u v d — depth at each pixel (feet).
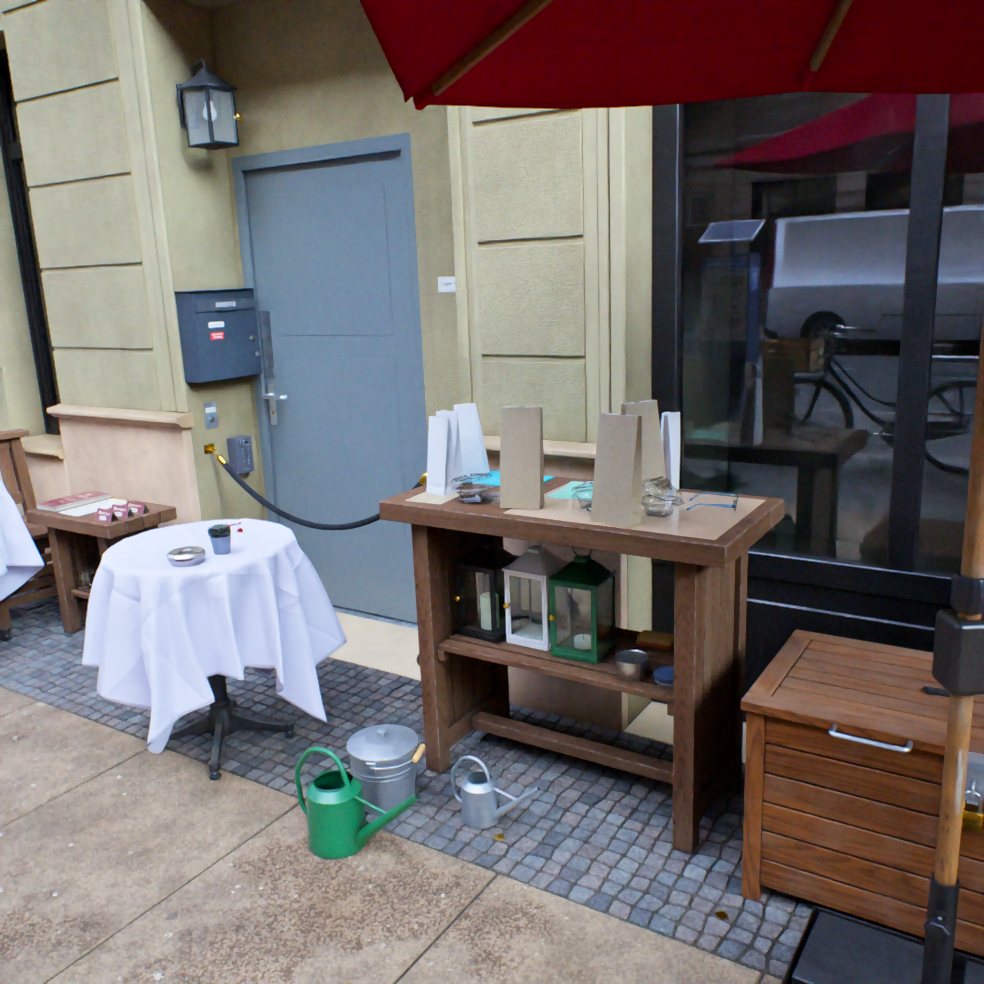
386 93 12.019
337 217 13.014
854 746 6.905
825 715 6.959
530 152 9.659
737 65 6.884
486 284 10.310
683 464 13.521
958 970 6.337
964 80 7.102
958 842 5.234
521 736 9.872
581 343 9.832
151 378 13.871
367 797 9.045
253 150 13.491
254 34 12.997
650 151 9.669
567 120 9.357
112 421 14.397
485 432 10.767
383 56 11.918
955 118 12.458
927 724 6.778
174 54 12.881
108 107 13.049
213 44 13.423
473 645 9.429
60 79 13.476
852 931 6.561
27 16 13.564
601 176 9.310
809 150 13.540
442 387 12.587
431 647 9.453
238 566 9.283
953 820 5.191
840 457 14.279
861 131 13.112
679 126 9.515
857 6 6.383
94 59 12.984
